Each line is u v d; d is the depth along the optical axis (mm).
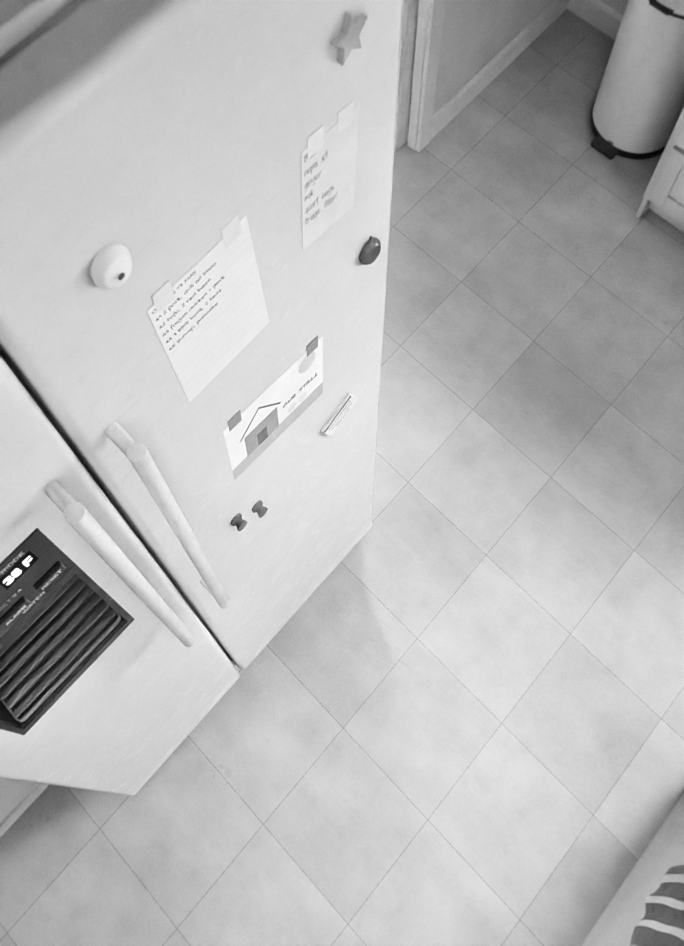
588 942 1871
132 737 1635
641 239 2610
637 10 2345
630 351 2465
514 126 2790
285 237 890
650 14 2305
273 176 799
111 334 753
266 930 1931
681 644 2146
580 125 2784
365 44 783
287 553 1687
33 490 812
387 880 1963
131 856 1997
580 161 2729
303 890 1960
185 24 592
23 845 2012
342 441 1506
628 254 2590
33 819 2033
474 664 2142
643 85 2478
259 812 2025
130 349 792
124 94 588
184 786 2052
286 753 2074
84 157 595
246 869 1980
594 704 2097
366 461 1724
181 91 630
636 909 1754
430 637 2170
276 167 794
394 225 2654
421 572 2235
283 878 1970
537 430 2379
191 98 644
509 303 2537
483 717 2093
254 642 1947
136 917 1948
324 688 2129
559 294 2544
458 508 2299
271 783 2049
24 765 1262
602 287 2549
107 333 747
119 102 589
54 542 908
